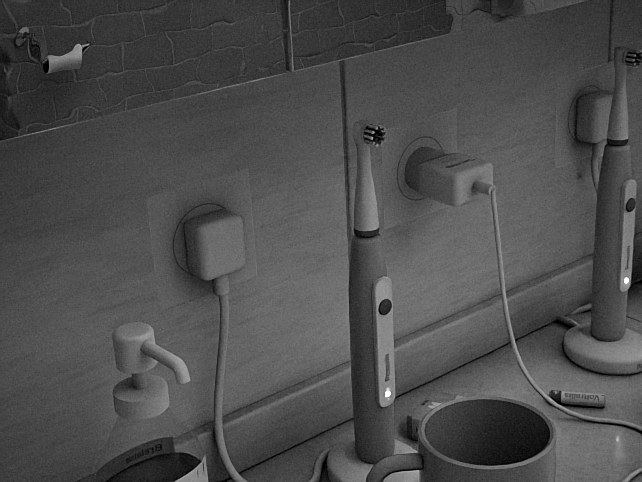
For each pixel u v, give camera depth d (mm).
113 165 687
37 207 662
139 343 628
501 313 948
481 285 944
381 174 834
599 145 966
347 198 822
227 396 797
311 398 831
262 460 816
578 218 1006
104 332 716
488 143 902
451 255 909
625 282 899
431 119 852
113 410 737
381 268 721
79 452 728
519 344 967
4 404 683
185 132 714
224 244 727
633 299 1037
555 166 964
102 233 695
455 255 913
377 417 757
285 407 816
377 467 661
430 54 834
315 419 839
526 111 921
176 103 704
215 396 770
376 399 751
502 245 948
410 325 900
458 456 713
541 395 846
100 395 727
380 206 843
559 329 989
